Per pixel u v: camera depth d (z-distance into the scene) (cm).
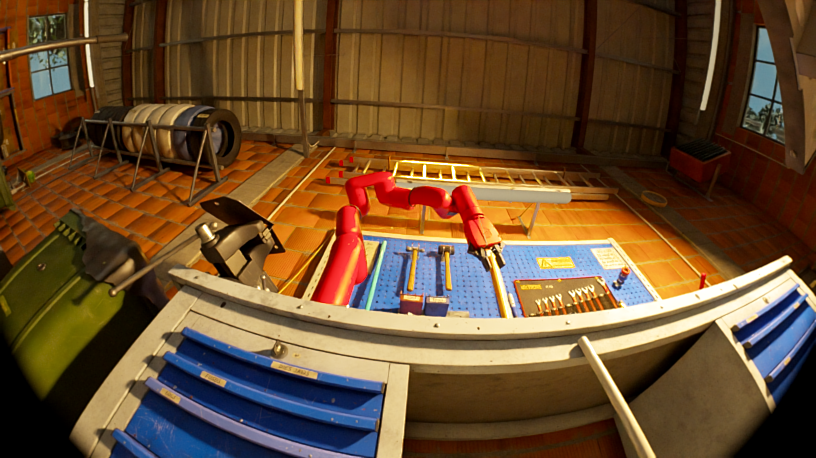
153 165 245.0
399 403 32.0
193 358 32.1
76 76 297.8
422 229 185.3
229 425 22.4
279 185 234.7
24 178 131.8
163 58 420.7
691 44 328.8
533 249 161.9
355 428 26.6
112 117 224.1
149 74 432.5
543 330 42.4
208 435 20.7
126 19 390.4
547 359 38.0
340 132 429.8
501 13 373.5
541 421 60.3
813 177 101.5
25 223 95.5
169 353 29.6
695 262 134.8
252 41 405.9
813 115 11.4
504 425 61.1
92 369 25.2
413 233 183.5
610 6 355.6
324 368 36.6
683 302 41.2
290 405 28.0
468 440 63.6
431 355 40.5
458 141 415.7
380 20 390.9
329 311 46.1
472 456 57.6
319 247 162.8
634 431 18.8
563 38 373.6
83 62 309.1
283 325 43.3
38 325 16.6
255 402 27.4
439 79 403.6
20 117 178.8
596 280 130.9
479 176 276.6
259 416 26.4
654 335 37.4
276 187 230.7
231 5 396.1
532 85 394.7
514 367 38.4
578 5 359.5
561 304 116.9
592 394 55.8
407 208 98.0
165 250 132.0
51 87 247.2
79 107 314.8
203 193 199.7
